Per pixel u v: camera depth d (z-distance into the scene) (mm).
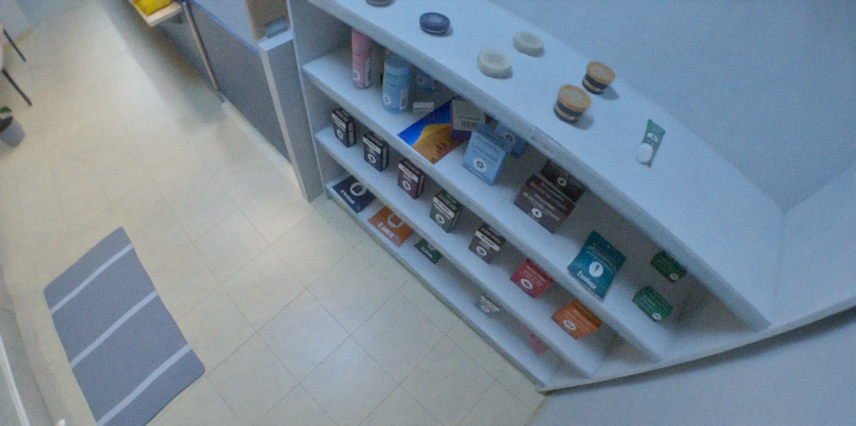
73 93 2018
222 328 1397
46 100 1957
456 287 1495
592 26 709
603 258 791
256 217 1700
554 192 816
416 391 1379
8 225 1421
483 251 1137
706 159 640
